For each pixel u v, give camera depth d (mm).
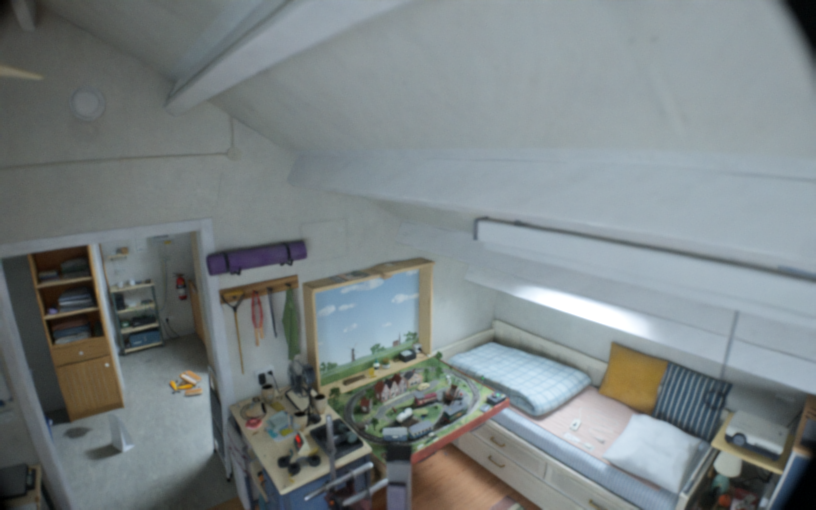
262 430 2265
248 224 2379
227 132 2207
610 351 3016
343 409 2656
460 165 1402
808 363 1752
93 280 3473
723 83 588
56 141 1726
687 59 583
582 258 1065
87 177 1839
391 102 1216
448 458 3239
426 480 3012
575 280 1951
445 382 2958
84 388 3558
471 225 2287
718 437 1836
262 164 2361
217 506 2725
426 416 2571
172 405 3903
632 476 2193
